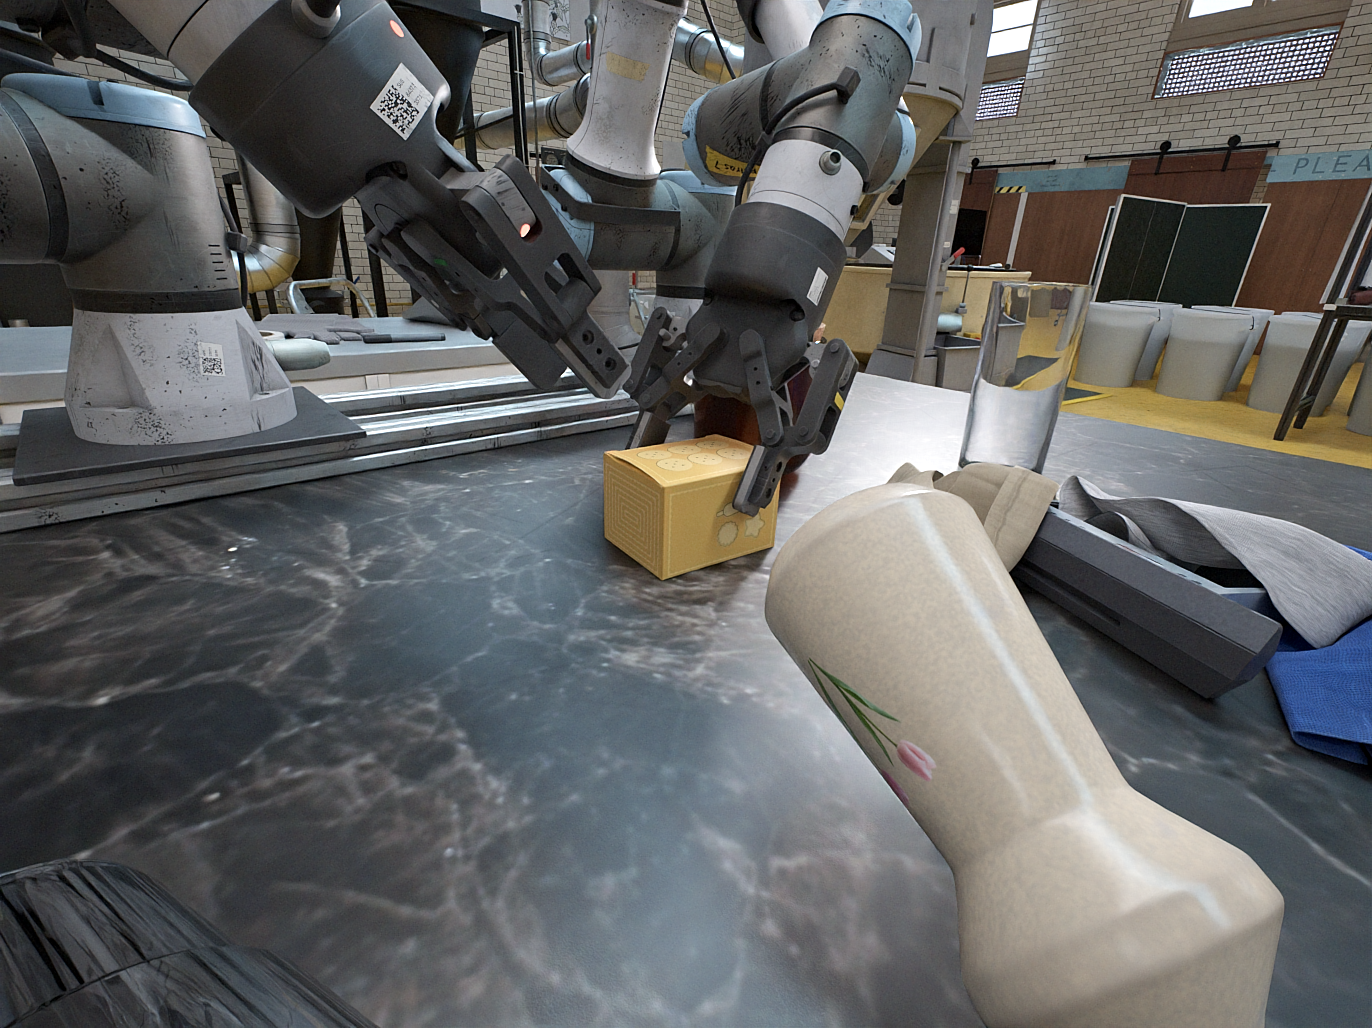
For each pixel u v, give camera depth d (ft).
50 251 1.244
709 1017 0.517
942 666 0.523
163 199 1.325
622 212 2.012
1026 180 30.624
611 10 1.732
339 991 0.526
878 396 2.735
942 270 9.494
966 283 11.038
